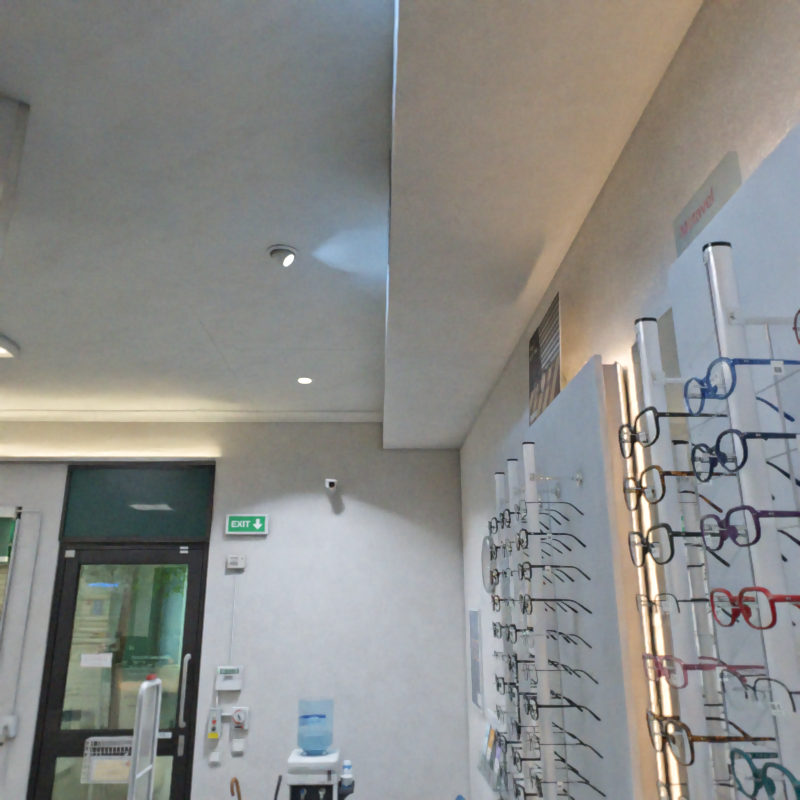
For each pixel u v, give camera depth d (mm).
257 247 2701
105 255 2759
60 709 4495
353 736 4462
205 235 2611
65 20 1643
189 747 4443
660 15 1305
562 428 1904
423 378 3433
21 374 4197
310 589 4722
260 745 4432
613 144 1674
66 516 4807
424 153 1705
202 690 4517
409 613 4694
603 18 1311
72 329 3507
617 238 1727
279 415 5046
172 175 2243
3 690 4483
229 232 2590
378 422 5080
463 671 4596
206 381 4345
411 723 4494
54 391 4539
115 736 4455
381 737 4465
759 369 921
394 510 4895
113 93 1880
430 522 4878
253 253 2748
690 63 1325
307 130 2031
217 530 4820
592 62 1419
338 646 4620
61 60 1764
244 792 4351
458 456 5023
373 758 4428
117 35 1687
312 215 2478
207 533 4791
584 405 1702
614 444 1589
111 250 2720
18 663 4518
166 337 3618
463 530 4800
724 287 755
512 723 1754
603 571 1553
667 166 1429
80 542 4799
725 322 744
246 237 2627
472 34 1347
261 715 4483
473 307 2603
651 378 950
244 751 4414
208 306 3240
